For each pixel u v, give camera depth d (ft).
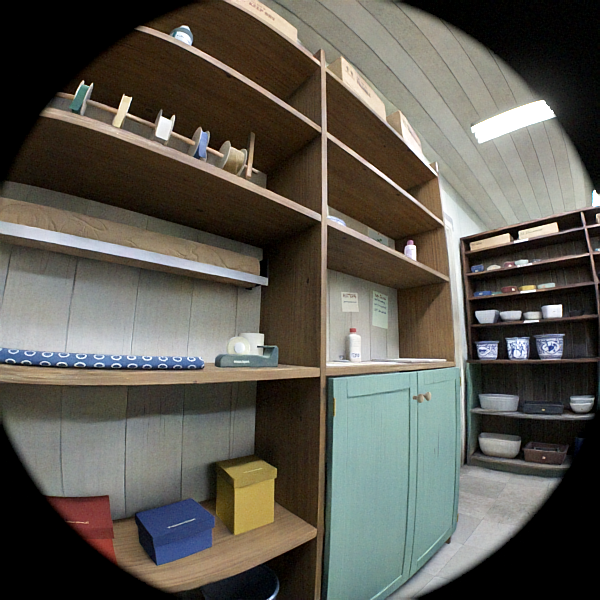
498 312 7.590
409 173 4.743
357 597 2.198
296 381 2.487
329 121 3.674
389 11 3.676
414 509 2.917
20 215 1.516
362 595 2.246
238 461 2.333
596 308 5.573
